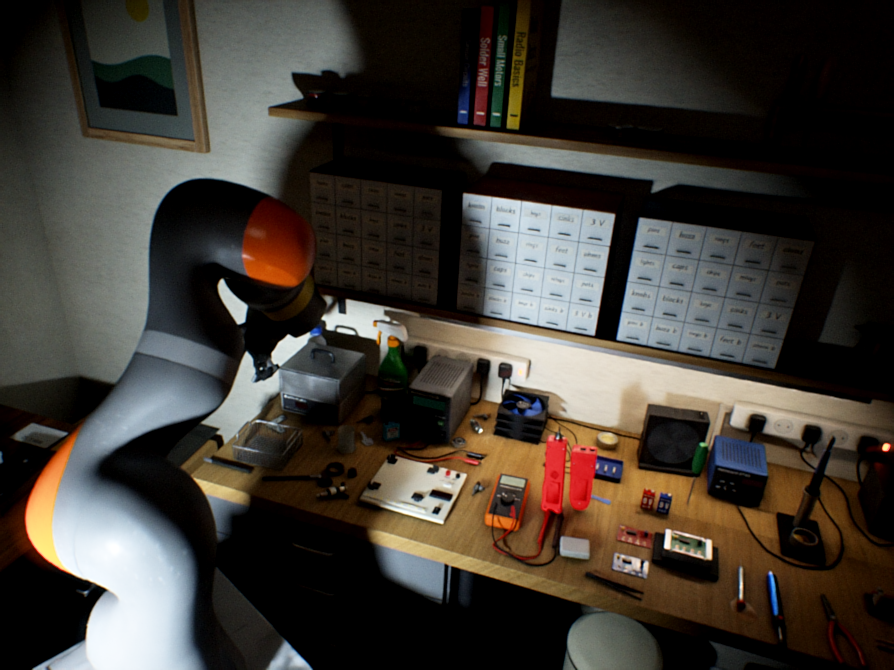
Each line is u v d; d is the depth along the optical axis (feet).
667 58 4.645
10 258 6.914
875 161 4.170
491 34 4.429
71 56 6.090
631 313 4.897
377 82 5.371
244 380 7.241
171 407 2.909
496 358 5.973
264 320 4.469
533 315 5.156
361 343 6.527
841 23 4.252
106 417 2.865
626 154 4.409
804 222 4.637
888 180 3.999
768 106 4.574
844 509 5.190
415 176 5.252
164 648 2.987
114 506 2.676
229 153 6.091
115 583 2.729
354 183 5.164
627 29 4.648
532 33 4.477
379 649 5.388
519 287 5.093
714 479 5.188
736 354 4.777
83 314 7.607
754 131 4.666
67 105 6.440
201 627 3.144
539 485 5.271
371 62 5.318
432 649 5.177
